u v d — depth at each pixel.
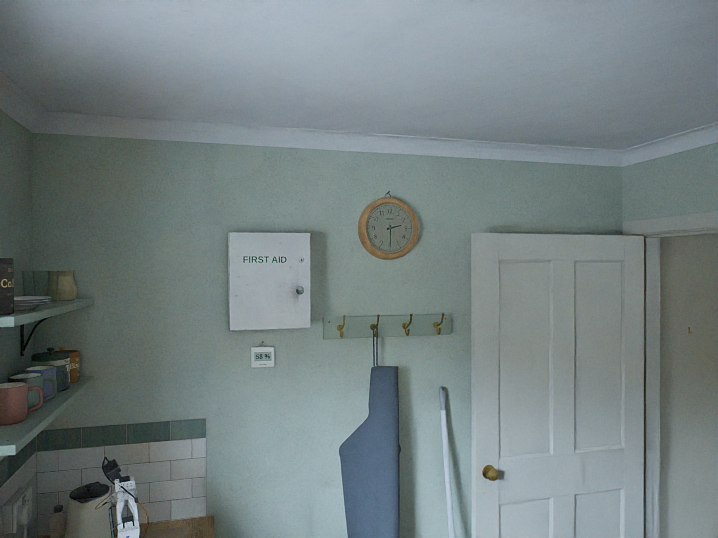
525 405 2.202
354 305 2.134
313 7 1.084
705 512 2.615
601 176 2.440
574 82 1.524
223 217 1.997
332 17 1.127
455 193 2.247
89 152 1.874
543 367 2.223
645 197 2.338
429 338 2.221
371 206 2.108
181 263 1.959
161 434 1.937
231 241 1.878
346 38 1.230
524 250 2.185
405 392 2.195
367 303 2.149
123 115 1.835
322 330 2.100
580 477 2.265
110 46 1.270
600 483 2.292
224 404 2.003
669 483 2.555
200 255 1.976
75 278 1.865
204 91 1.592
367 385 2.151
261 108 1.761
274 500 2.055
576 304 2.264
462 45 1.270
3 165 1.580
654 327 2.415
